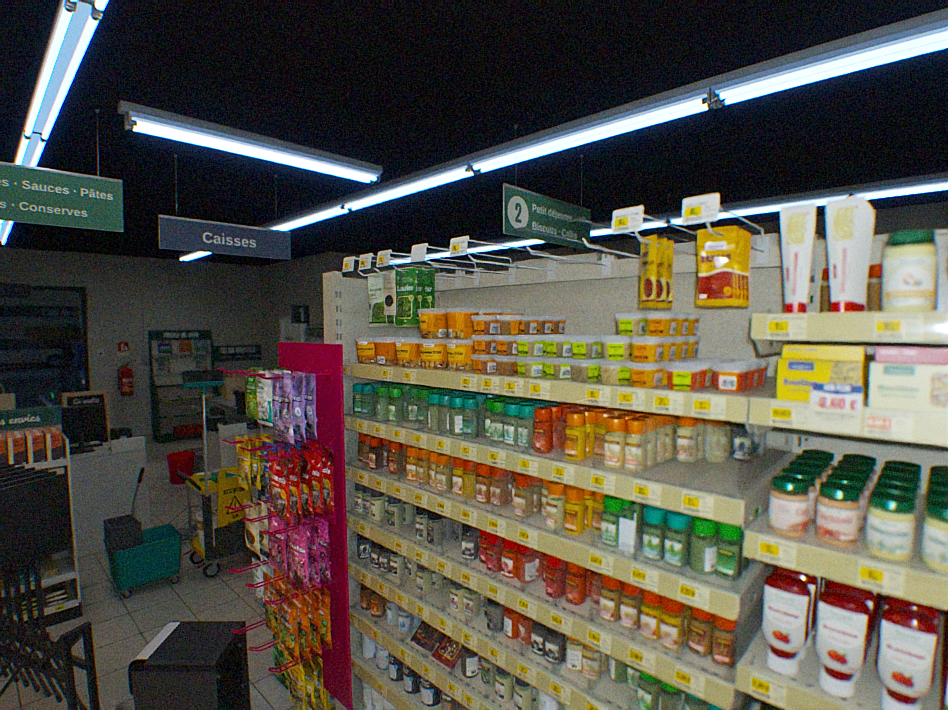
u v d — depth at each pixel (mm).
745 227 5660
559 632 1243
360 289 1951
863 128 2813
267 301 9217
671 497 976
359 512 1820
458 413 1448
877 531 770
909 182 3712
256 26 1863
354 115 2699
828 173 3683
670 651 1024
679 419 1166
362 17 1823
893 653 757
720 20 1830
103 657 2702
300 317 5993
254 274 9291
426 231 6077
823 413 794
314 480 1680
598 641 1100
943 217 4463
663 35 1939
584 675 1192
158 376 8116
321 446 1734
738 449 1153
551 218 3120
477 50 2059
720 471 1081
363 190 4183
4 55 1976
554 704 1258
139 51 2004
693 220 924
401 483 1586
